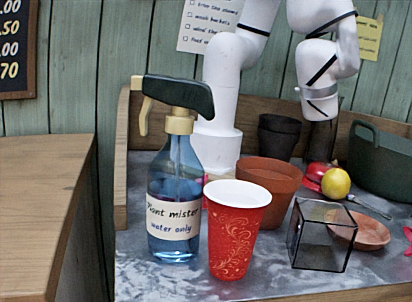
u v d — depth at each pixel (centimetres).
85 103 69.9
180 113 35.1
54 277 33.1
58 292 40.2
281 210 54.9
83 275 63.1
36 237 35.5
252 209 37.1
